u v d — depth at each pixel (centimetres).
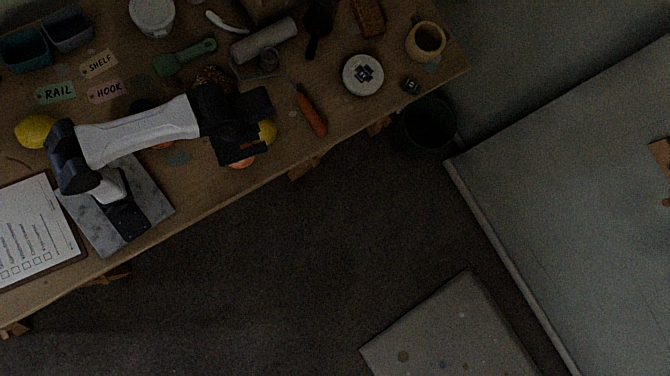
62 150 88.7
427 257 226.0
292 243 215.8
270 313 209.9
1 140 127.6
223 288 207.9
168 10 132.8
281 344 208.9
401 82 150.2
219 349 204.2
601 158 153.1
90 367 194.6
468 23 189.2
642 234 154.4
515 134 181.4
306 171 214.0
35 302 123.7
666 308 161.5
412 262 224.4
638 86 130.4
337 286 216.7
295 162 140.7
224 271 209.0
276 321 209.9
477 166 212.7
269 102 96.4
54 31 133.4
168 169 134.1
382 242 223.2
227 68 141.1
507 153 190.9
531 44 168.3
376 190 226.1
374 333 216.7
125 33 137.3
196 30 141.0
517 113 191.3
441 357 219.5
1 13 132.5
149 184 130.6
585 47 151.0
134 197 129.5
